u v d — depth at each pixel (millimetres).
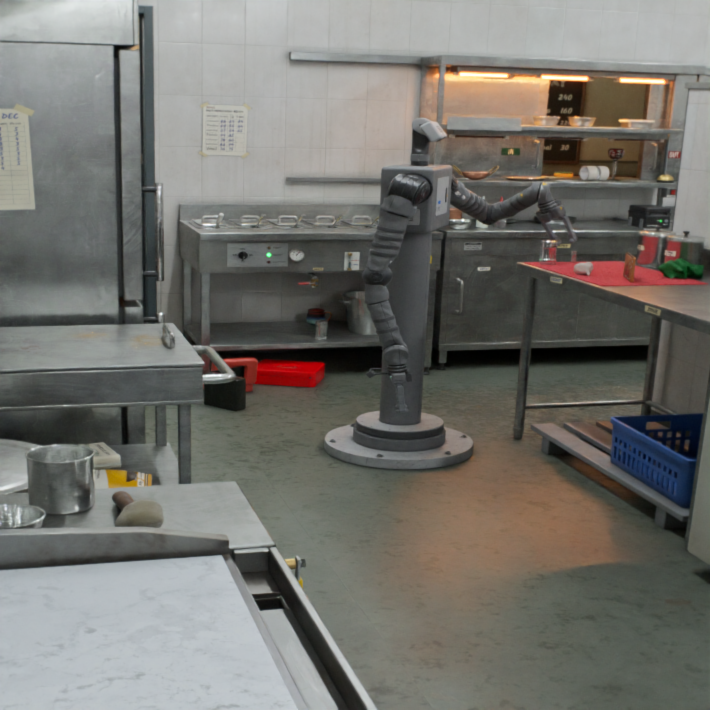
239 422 4790
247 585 1446
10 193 2869
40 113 2829
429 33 5867
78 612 1273
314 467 4207
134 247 2987
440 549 3439
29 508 1507
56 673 1133
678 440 4360
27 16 2753
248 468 4177
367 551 3411
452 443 4414
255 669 1152
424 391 5400
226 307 6050
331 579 3199
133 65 2847
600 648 2813
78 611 1275
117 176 2953
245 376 5247
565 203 6340
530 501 3887
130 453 2964
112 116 2873
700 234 4411
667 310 3446
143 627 1240
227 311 6058
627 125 6009
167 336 2807
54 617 1259
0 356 2545
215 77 5675
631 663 2737
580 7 6018
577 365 6044
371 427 4318
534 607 3043
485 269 5725
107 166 2907
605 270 4250
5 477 2025
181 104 5676
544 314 5882
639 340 6057
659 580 3239
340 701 1164
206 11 5569
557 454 4437
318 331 5623
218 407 5017
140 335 2816
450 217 5925
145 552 1435
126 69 2846
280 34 5688
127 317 3039
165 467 2855
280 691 1109
